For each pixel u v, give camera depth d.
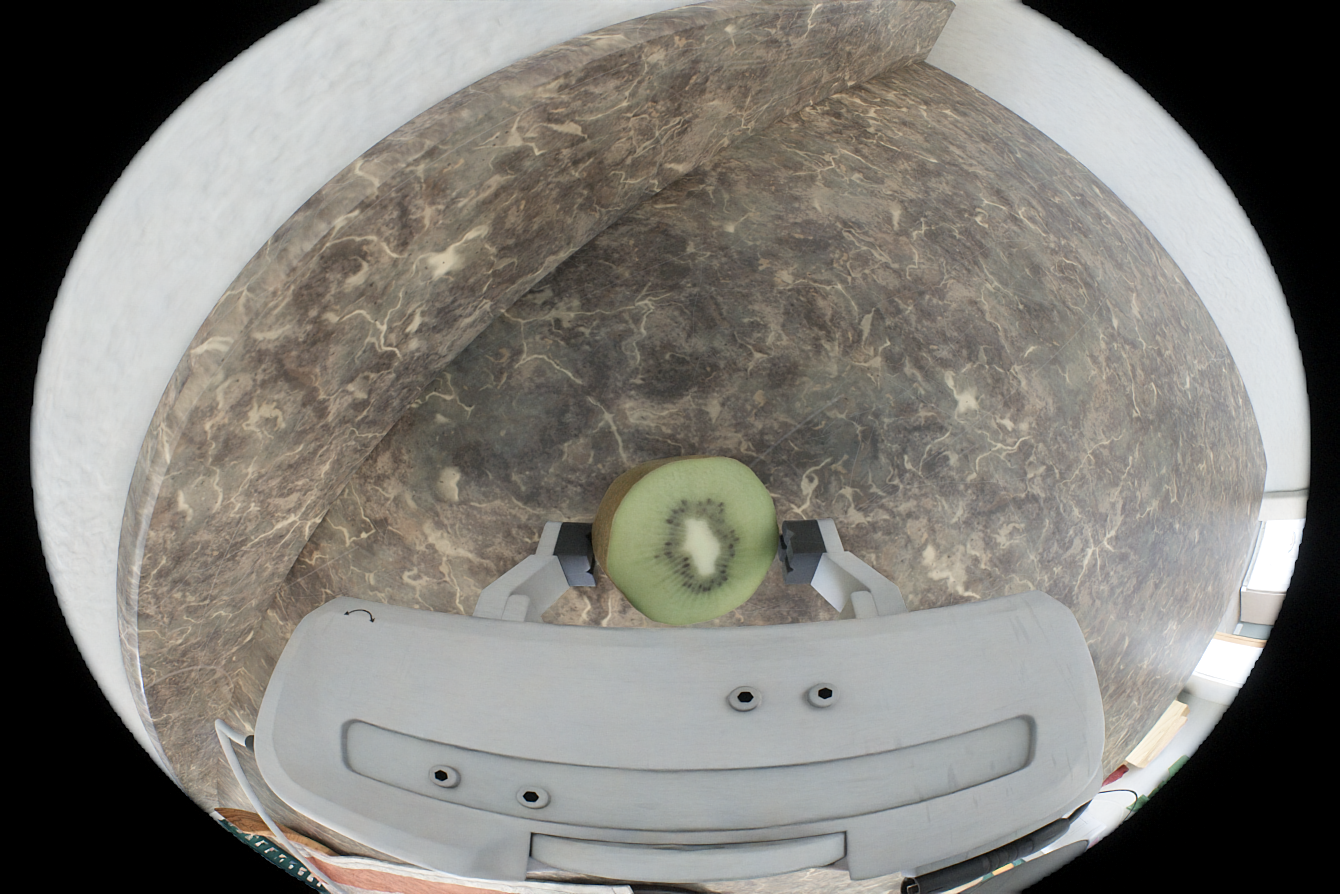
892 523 0.158
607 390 0.163
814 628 0.090
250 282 0.064
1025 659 0.072
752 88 0.128
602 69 0.079
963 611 0.088
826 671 0.080
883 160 0.173
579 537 0.130
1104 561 0.155
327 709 0.065
